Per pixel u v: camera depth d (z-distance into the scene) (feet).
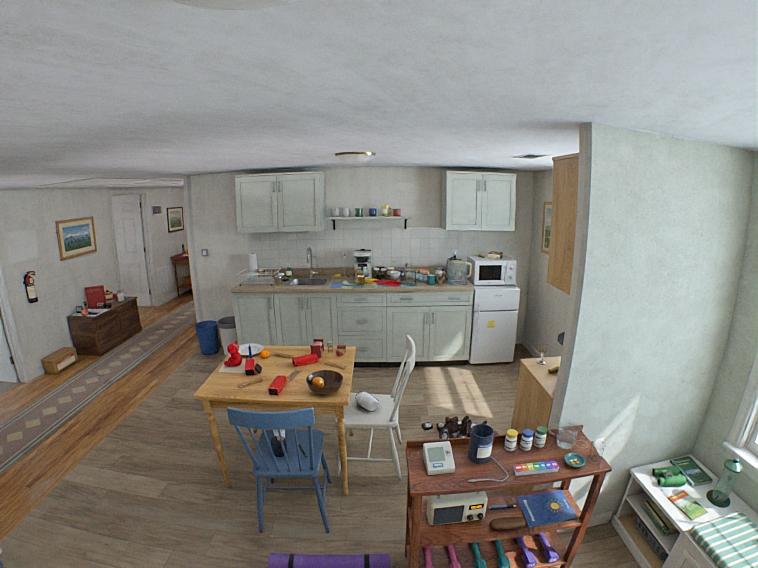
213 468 7.335
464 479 4.216
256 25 1.777
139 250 18.437
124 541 4.991
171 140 5.150
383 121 4.820
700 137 3.939
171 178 13.311
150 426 8.582
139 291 18.955
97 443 7.516
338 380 6.689
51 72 1.832
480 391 10.987
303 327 12.105
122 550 4.798
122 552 4.759
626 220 4.340
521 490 6.238
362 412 7.502
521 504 4.887
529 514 4.669
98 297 13.369
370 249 13.591
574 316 4.745
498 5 1.577
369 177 13.022
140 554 4.808
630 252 4.440
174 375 11.555
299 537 5.707
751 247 4.345
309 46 2.160
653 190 4.254
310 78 2.851
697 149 4.126
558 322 11.468
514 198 12.225
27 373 9.841
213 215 13.145
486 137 5.966
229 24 1.719
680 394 5.016
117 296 14.824
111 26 1.472
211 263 13.554
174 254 21.427
